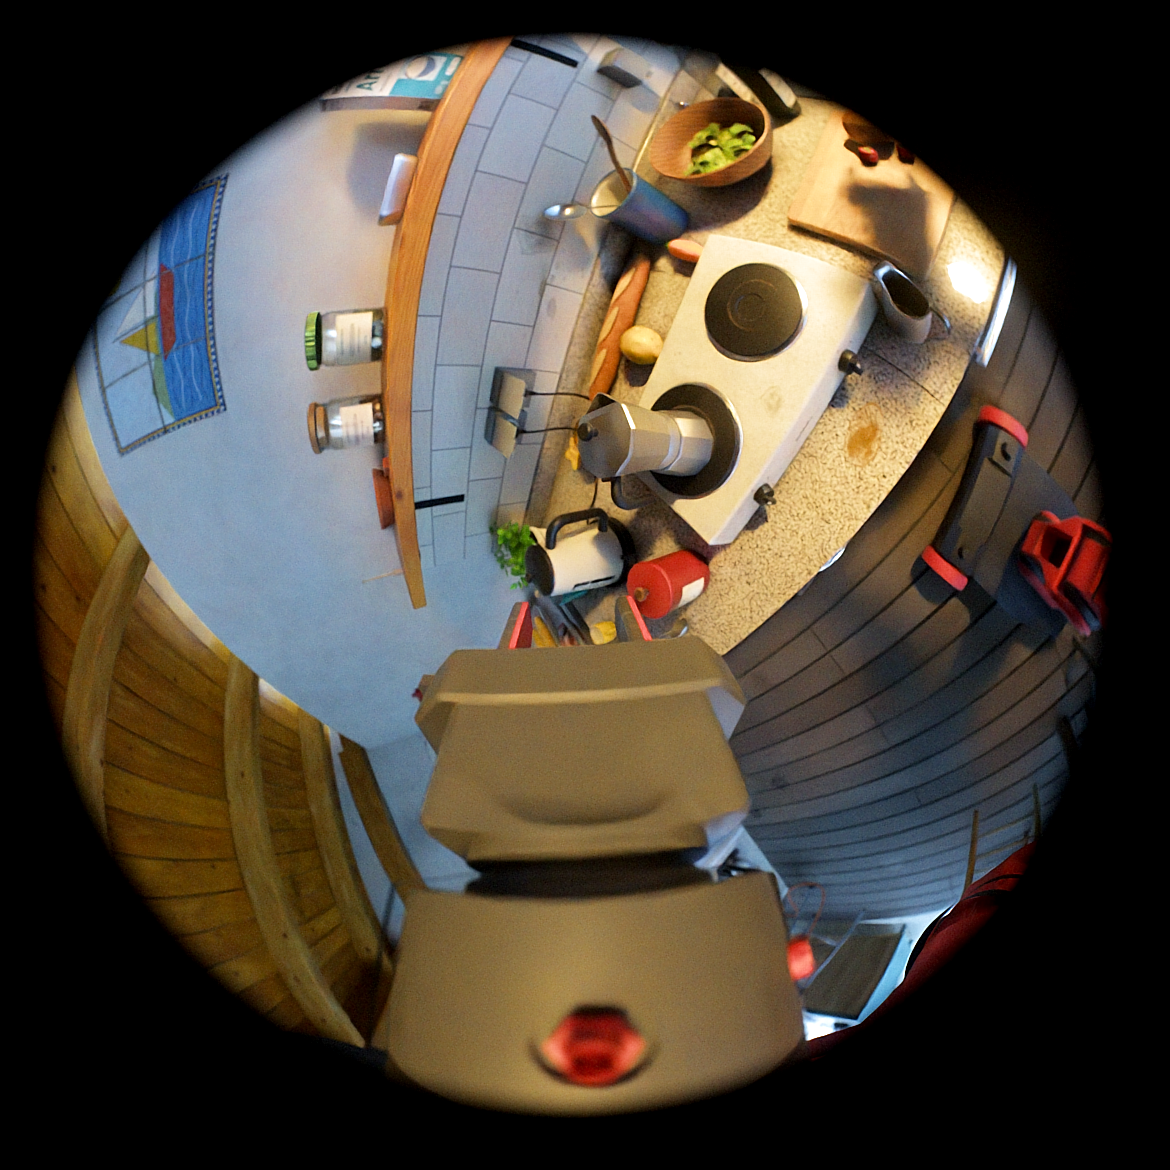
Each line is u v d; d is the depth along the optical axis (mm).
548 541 607
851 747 936
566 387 663
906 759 675
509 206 275
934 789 505
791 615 1172
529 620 166
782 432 309
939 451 491
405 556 545
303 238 154
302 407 378
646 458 333
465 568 1006
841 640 977
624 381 579
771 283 223
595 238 385
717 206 242
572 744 71
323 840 959
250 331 211
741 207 216
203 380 194
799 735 1187
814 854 1040
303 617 715
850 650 944
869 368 219
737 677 1511
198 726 482
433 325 410
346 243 207
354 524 637
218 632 513
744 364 314
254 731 725
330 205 133
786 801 1255
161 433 173
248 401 292
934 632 614
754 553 459
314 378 356
